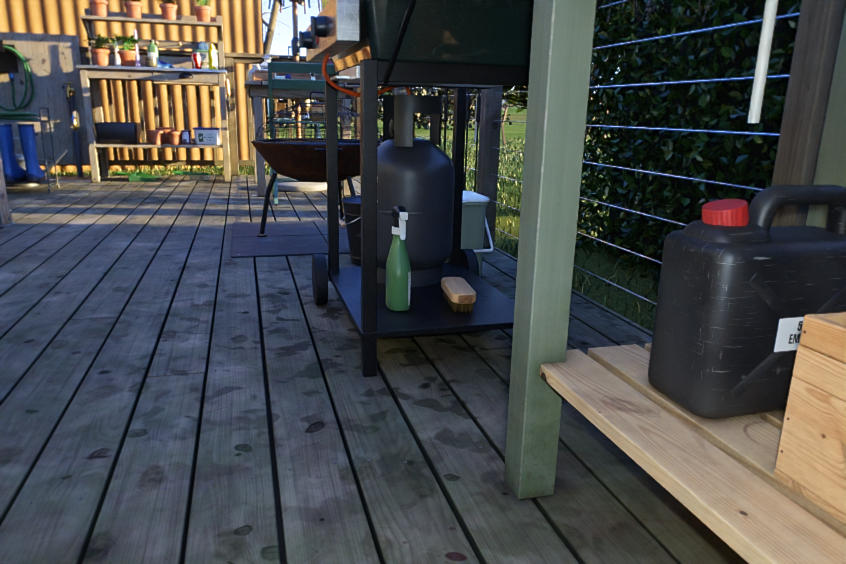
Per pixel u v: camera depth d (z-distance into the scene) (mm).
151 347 1543
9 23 5495
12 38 4768
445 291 1571
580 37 799
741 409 747
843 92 964
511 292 2082
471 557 837
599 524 910
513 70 1343
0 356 1471
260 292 2023
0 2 5425
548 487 970
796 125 1152
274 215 3502
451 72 1310
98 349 1525
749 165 2089
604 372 884
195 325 1706
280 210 3665
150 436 1127
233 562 819
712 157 2126
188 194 4255
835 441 566
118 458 1088
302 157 2601
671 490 635
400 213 1437
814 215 1024
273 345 1573
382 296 1632
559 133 825
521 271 909
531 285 879
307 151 2573
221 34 5041
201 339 1604
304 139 3084
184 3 6219
